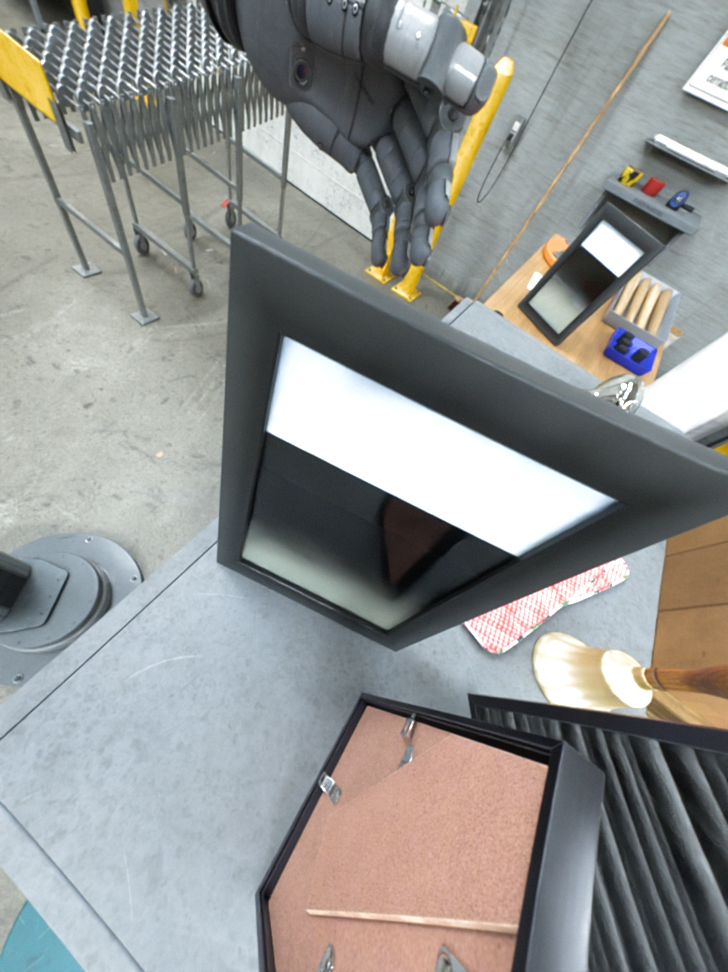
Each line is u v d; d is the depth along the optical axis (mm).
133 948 189
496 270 2380
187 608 269
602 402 106
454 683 291
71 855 198
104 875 197
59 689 229
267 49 193
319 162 2746
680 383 621
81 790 210
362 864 146
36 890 190
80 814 205
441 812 127
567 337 990
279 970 158
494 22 1785
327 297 102
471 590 184
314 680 266
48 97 1197
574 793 97
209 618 269
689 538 1637
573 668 293
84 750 218
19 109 1401
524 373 101
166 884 201
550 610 335
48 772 210
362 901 133
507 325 598
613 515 121
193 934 195
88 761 216
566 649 308
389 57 165
